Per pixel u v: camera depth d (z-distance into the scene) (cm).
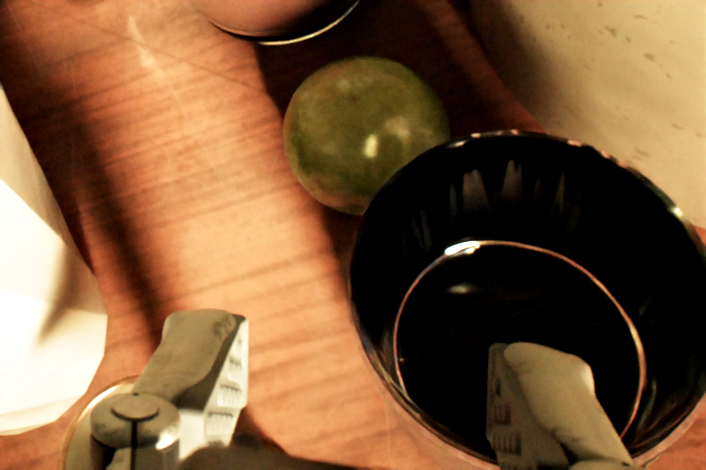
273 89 38.4
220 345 14.4
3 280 23.3
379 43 37.7
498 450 13.7
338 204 32.0
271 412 32.5
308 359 32.9
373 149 30.4
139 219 37.7
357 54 37.8
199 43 40.7
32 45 43.8
